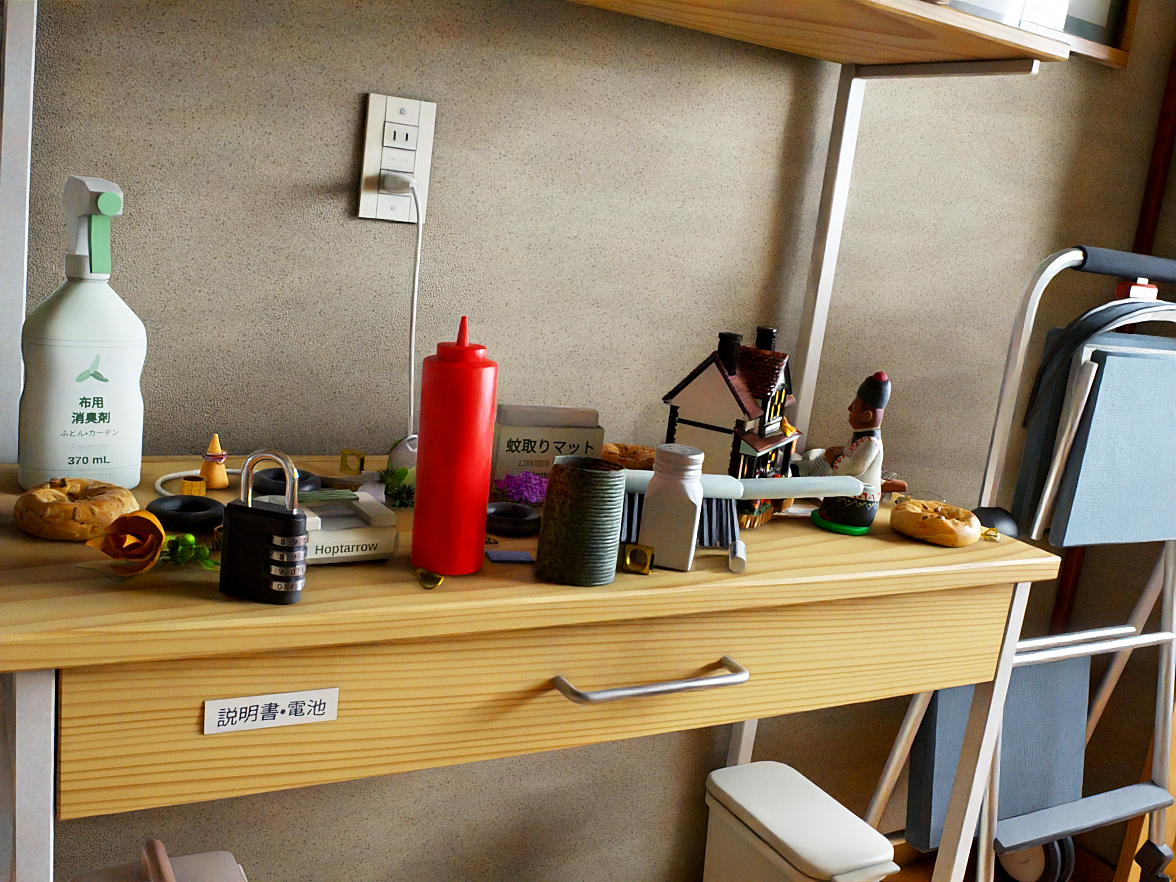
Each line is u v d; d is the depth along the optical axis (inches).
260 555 28.90
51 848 27.55
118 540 29.99
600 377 51.18
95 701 27.21
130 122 39.11
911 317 59.82
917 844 58.31
